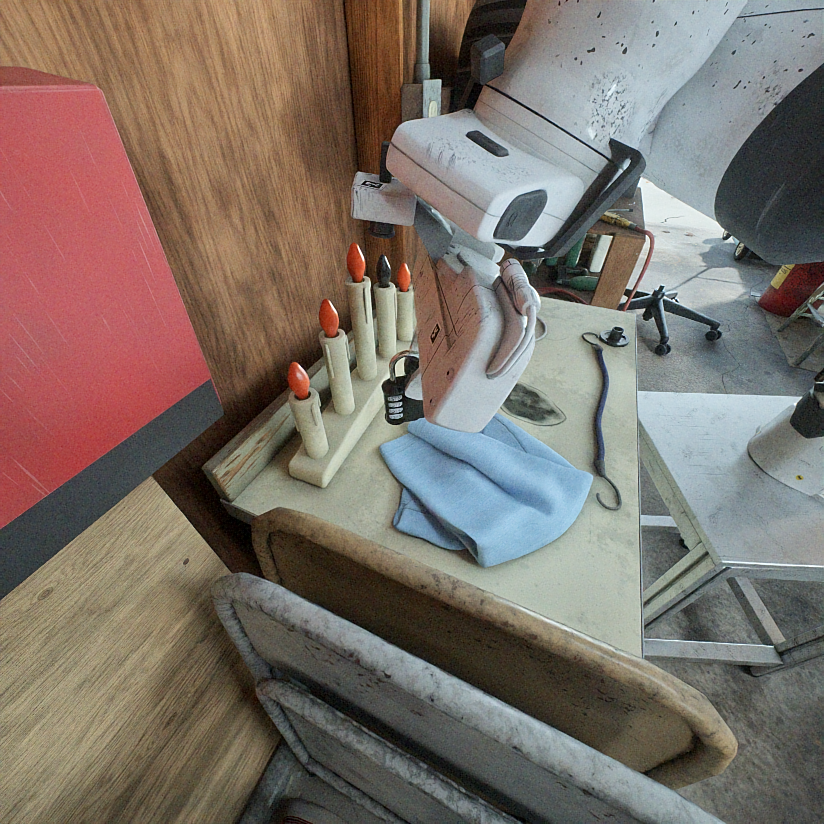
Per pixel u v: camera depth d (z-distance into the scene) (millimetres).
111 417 222
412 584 295
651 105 161
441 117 170
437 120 167
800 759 833
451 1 759
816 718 886
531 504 392
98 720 328
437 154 150
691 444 688
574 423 509
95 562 285
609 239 1640
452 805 302
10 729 261
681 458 663
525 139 165
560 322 718
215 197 404
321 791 792
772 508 587
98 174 172
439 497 398
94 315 193
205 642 436
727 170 171
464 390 192
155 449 261
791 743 853
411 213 202
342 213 621
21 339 169
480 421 208
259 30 397
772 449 633
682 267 2977
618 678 249
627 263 1139
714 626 1034
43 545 213
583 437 489
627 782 208
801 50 144
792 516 576
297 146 491
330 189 576
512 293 181
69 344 187
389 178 205
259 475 441
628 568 359
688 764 278
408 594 325
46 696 279
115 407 222
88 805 344
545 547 375
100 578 292
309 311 613
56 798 311
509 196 145
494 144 160
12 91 139
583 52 147
